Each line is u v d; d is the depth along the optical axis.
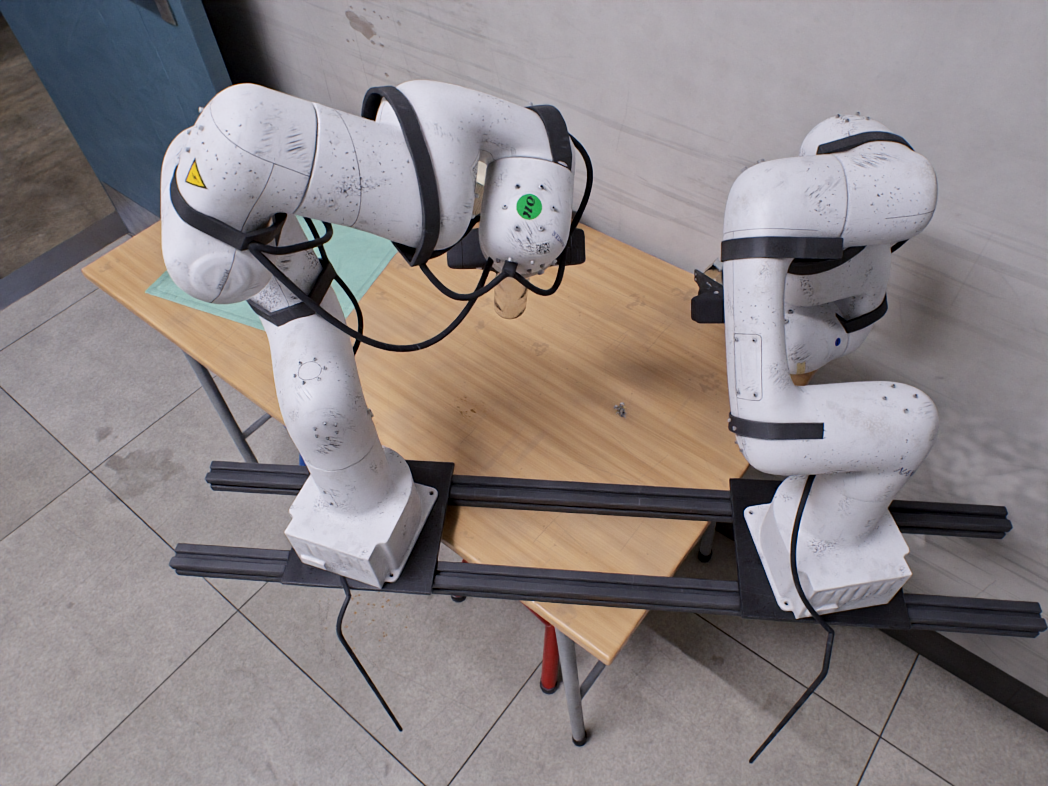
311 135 0.495
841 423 0.631
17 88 3.126
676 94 1.030
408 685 1.524
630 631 0.848
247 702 1.517
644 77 1.045
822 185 0.609
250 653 1.580
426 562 0.871
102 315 2.246
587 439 1.013
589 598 0.850
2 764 1.465
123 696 1.536
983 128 0.811
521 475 0.982
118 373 2.096
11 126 2.941
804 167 0.616
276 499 1.815
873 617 0.807
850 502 0.709
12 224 2.546
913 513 0.894
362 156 0.514
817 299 0.785
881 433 0.631
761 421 0.634
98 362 2.126
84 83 1.869
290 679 1.542
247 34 1.617
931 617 0.810
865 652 1.523
